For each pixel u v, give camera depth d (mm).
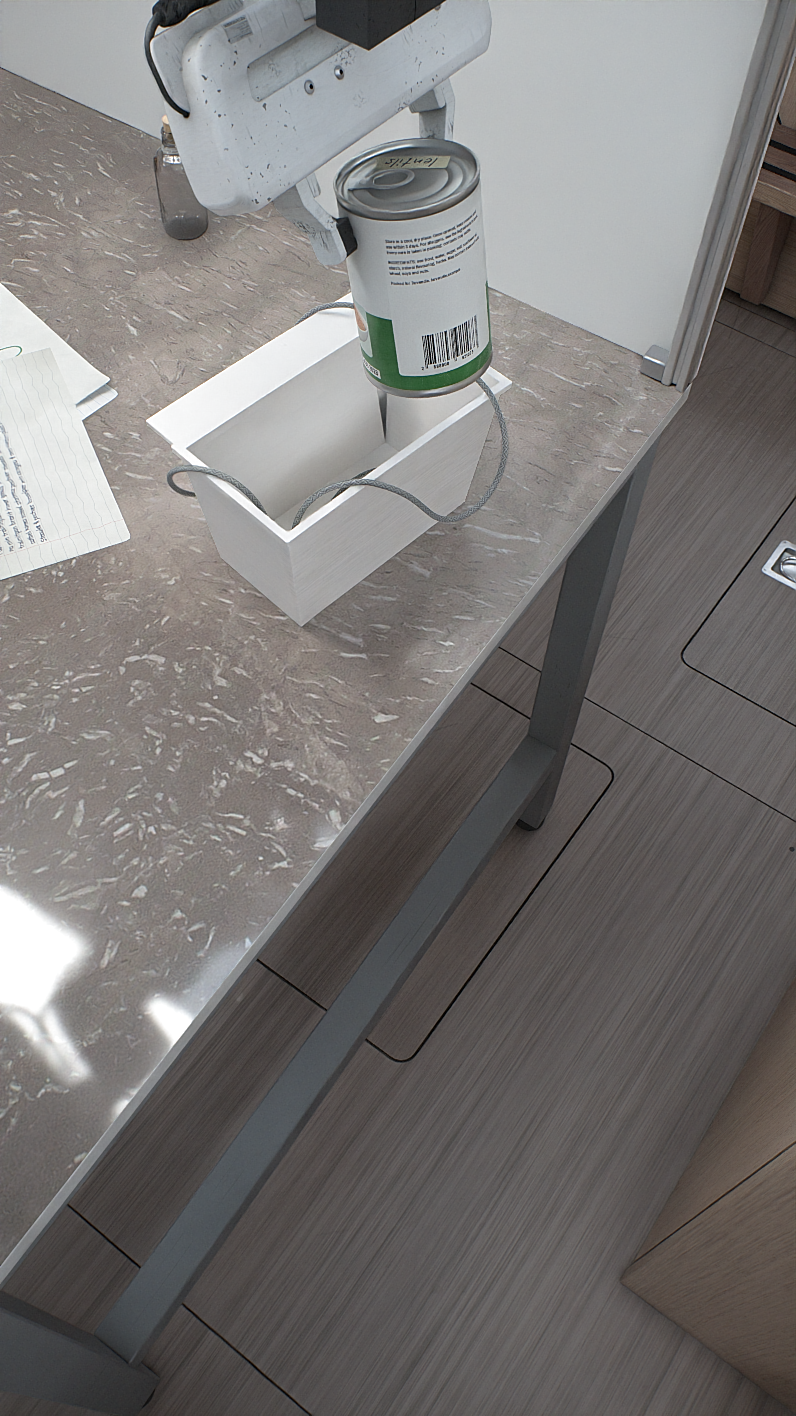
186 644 810
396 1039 1423
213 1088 1387
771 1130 918
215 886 716
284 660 805
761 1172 849
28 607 824
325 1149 1354
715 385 2033
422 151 628
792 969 1481
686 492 1901
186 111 535
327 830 738
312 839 734
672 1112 1385
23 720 775
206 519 813
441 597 836
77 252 1027
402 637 817
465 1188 1335
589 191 891
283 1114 1158
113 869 721
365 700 789
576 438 922
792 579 1814
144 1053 662
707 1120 1381
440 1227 1313
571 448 916
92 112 1137
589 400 944
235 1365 1237
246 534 770
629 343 971
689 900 1527
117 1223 1308
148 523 866
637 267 915
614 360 970
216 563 848
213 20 533
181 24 522
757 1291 1015
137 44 1047
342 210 605
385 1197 1328
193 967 689
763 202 1864
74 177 1083
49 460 895
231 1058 1406
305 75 557
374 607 830
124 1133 1358
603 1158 1356
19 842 729
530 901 1521
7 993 678
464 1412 1220
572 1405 1225
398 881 1532
